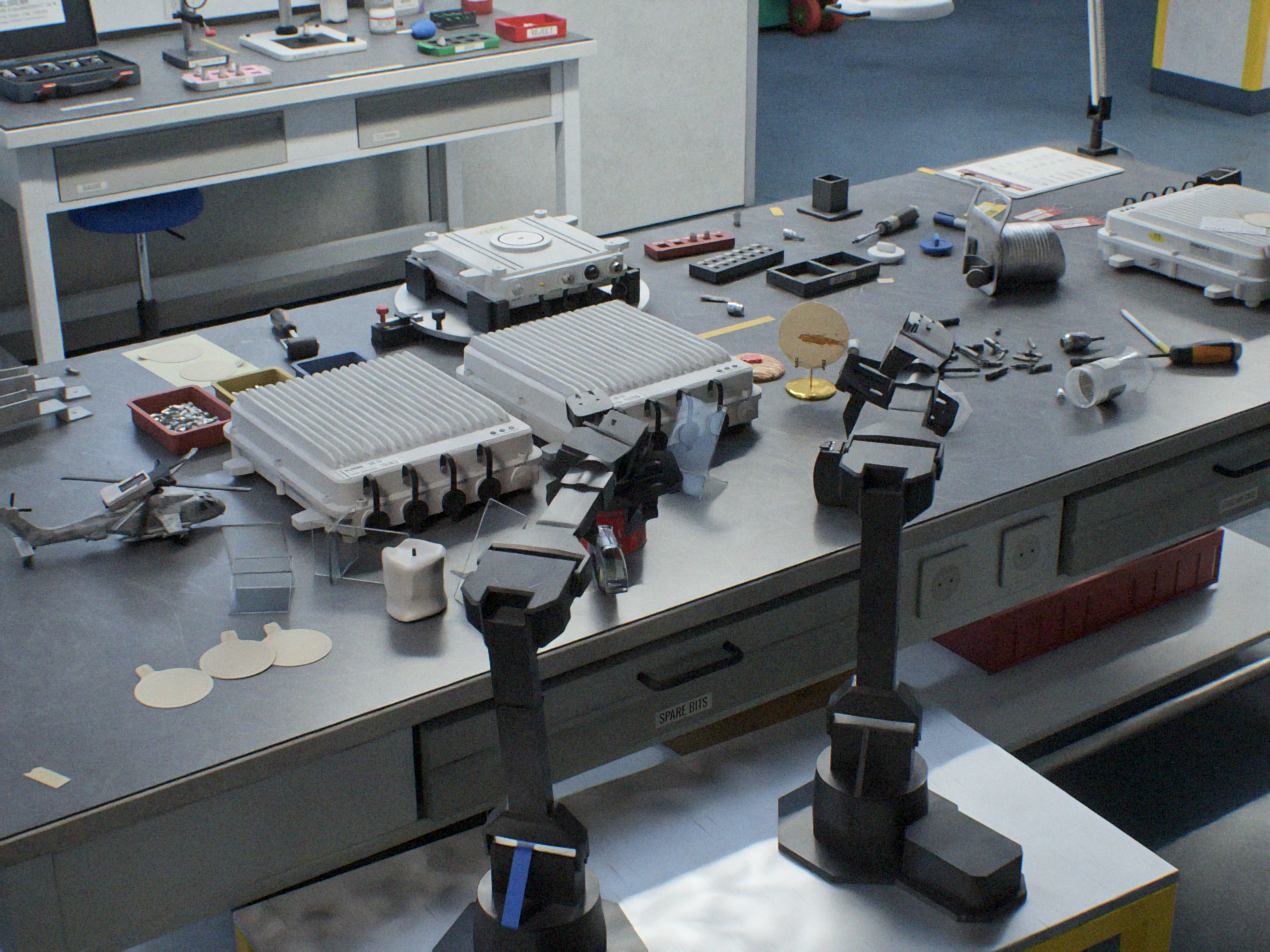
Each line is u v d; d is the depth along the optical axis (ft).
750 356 9.814
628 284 10.389
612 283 10.377
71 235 17.497
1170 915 7.126
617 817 7.379
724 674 7.956
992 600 8.867
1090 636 11.786
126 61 15.531
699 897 6.931
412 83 15.952
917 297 10.794
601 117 20.371
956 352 10.033
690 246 11.463
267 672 7.153
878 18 11.682
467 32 17.076
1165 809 11.229
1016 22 30.717
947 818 7.051
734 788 7.550
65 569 7.903
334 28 17.259
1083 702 11.101
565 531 6.241
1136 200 12.424
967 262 10.863
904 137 24.541
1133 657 11.556
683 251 11.453
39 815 6.337
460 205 19.252
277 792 6.917
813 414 9.308
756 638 7.983
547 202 20.332
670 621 7.587
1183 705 11.250
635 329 9.466
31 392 9.416
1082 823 7.326
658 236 11.811
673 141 21.011
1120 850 7.170
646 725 7.784
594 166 20.524
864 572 6.799
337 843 7.149
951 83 27.101
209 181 15.374
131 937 6.763
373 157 18.988
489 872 6.620
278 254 18.372
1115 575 11.701
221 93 15.125
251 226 18.483
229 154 15.389
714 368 9.083
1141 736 11.931
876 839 7.068
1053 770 10.705
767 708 10.141
